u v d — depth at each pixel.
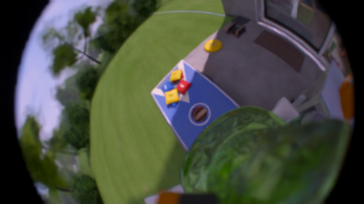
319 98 0.121
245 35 1.029
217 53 1.159
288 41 0.672
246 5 0.824
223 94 0.838
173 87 1.106
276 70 0.750
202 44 1.323
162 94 1.170
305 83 0.518
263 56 0.855
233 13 1.204
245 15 1.040
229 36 1.146
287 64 0.678
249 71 0.910
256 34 0.948
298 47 0.575
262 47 0.877
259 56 0.881
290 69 0.651
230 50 1.083
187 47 1.551
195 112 0.997
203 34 1.486
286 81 0.669
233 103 0.776
